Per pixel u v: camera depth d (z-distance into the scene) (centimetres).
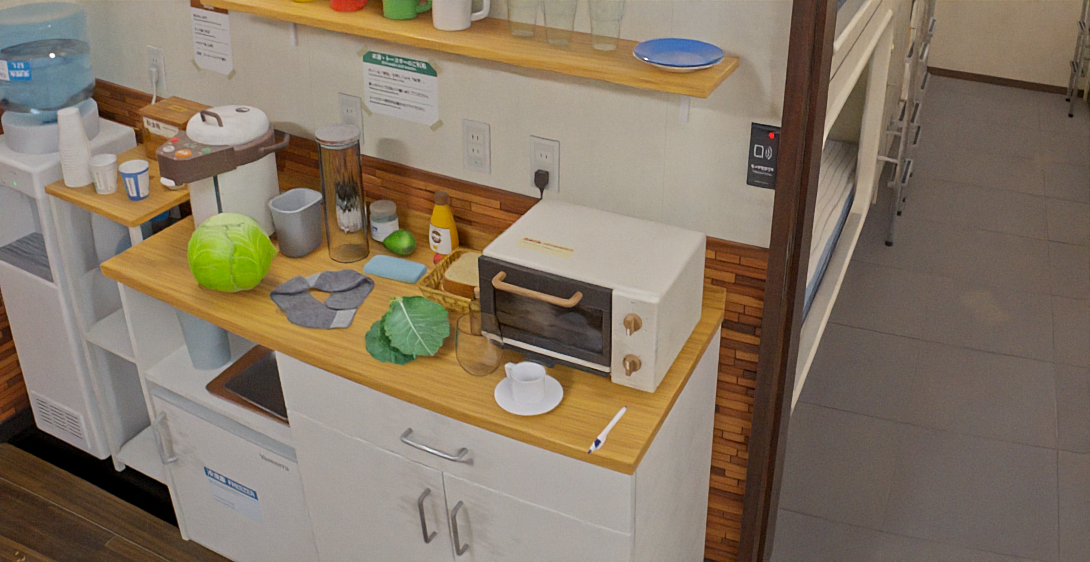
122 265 167.4
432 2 172.0
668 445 157.8
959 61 627.4
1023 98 599.8
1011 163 489.2
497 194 193.4
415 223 199.5
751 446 186.3
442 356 157.4
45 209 188.4
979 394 290.0
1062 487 245.3
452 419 146.7
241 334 156.6
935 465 254.6
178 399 177.1
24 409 216.2
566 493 143.8
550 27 180.5
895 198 383.3
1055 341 322.6
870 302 344.1
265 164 182.6
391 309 166.5
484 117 191.1
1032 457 258.8
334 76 200.4
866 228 404.4
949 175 468.2
